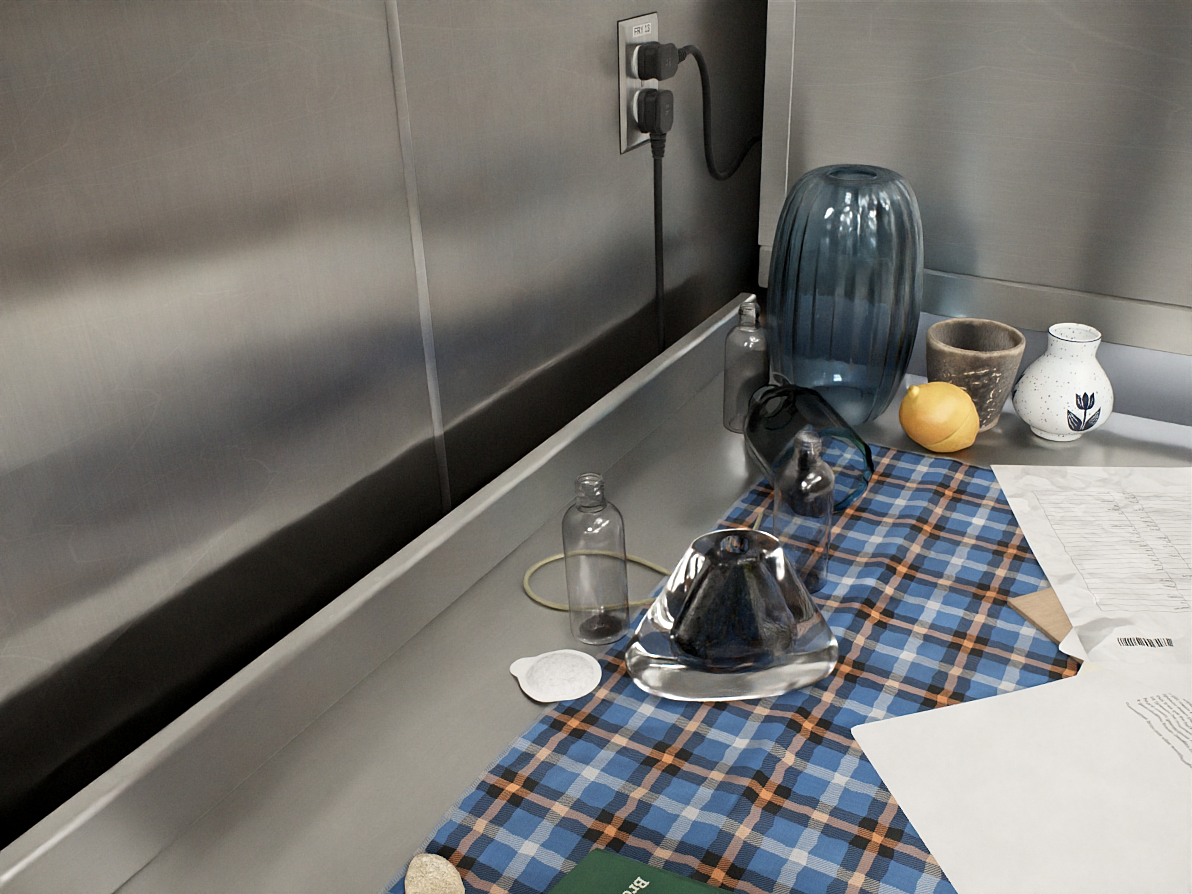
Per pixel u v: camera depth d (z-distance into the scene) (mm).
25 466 565
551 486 901
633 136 1019
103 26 548
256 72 635
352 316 751
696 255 1207
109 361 594
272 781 660
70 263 561
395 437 821
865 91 1092
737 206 1274
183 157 605
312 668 690
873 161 1118
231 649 722
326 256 717
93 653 627
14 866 534
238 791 653
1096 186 1024
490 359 906
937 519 896
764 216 1204
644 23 991
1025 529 879
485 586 832
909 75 1065
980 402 1001
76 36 537
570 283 989
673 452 1011
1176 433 1020
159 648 669
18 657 586
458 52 786
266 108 647
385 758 674
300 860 607
